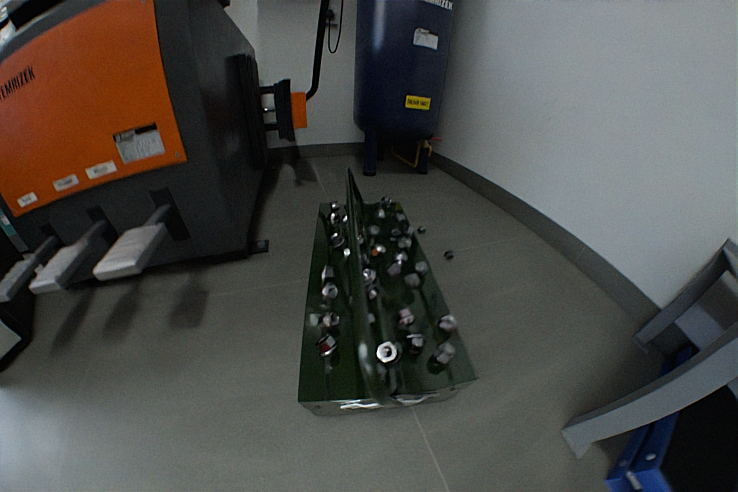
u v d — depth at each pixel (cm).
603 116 36.5
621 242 39.7
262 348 32.5
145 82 19.4
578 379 28.0
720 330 15.2
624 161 34.9
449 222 67.7
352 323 26.6
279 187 83.1
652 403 11.2
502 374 30.4
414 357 23.6
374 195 79.9
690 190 21.2
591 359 30.6
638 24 17.9
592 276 48.6
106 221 28.3
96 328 28.2
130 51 15.7
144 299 36.2
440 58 63.4
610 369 28.3
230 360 30.0
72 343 24.0
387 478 19.8
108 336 27.8
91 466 11.6
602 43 28.4
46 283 14.6
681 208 23.9
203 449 19.4
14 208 15.2
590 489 14.4
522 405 26.1
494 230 66.1
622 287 39.9
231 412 24.0
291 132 63.9
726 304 14.5
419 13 50.5
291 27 72.2
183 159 29.0
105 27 11.5
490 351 33.8
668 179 25.6
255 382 28.0
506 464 19.9
